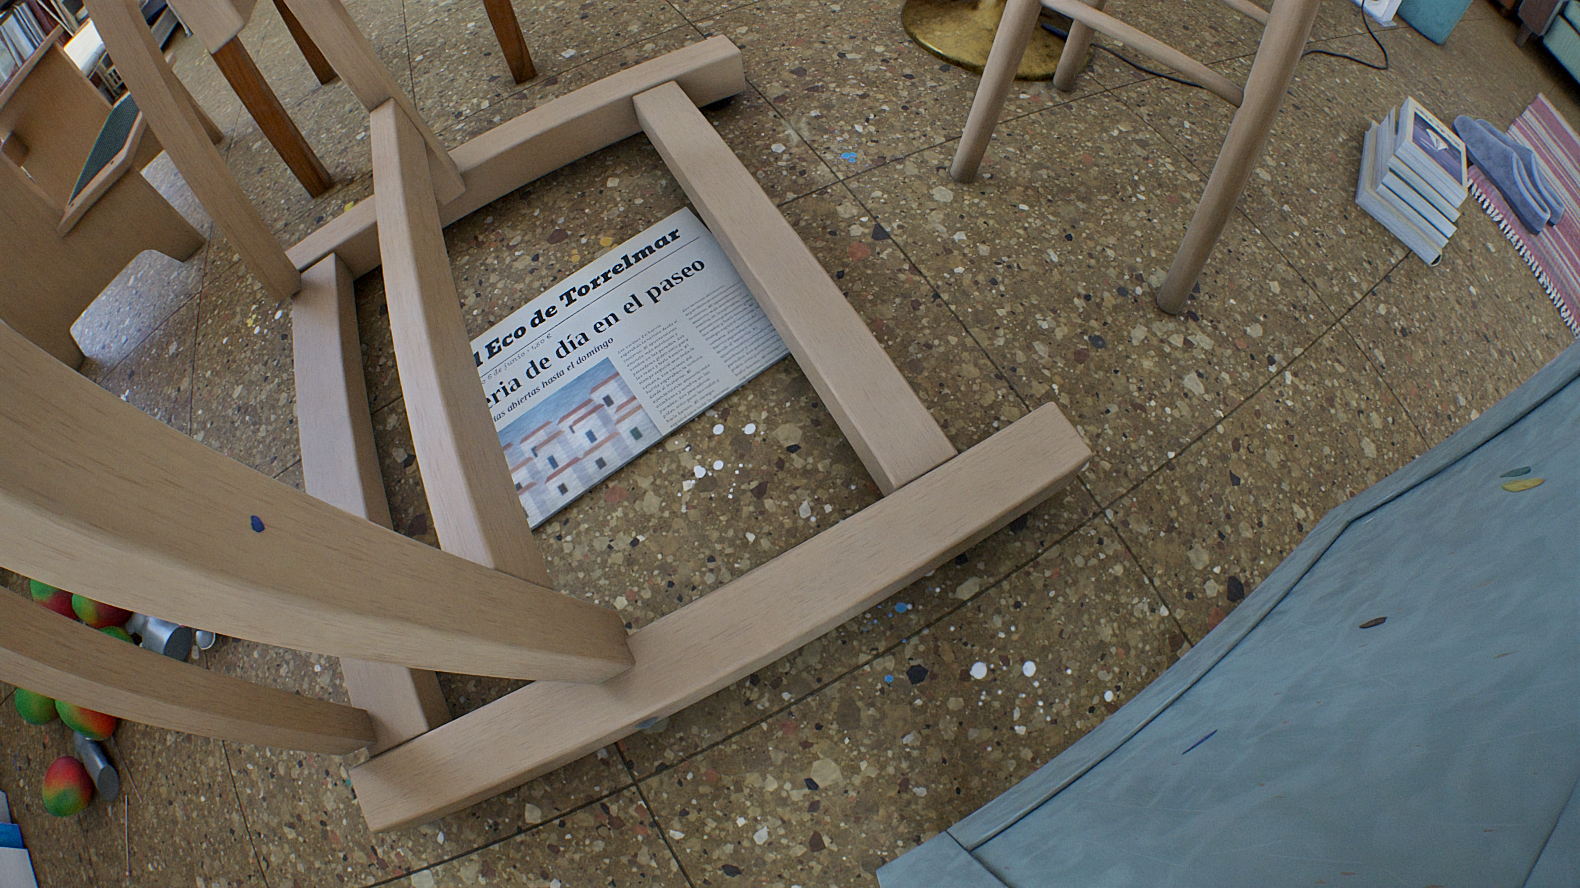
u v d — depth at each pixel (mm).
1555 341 533
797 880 370
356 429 457
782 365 537
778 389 527
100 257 541
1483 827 55
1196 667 300
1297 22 289
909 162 637
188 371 576
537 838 382
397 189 380
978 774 397
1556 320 550
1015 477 409
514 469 498
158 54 263
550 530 482
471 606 224
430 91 763
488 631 226
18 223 383
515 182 613
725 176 540
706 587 461
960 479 410
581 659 301
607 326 553
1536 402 167
